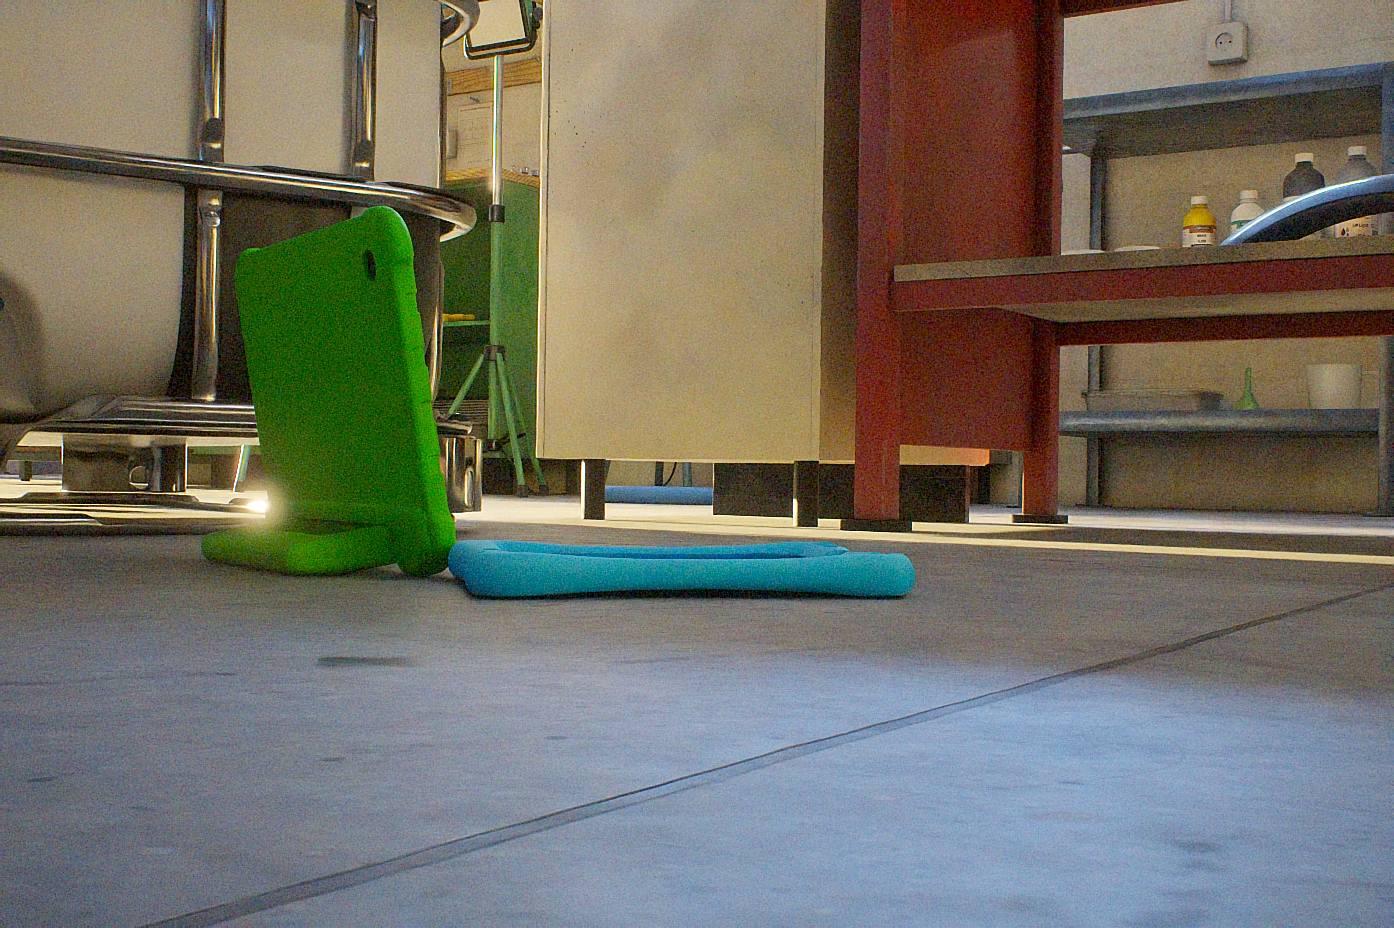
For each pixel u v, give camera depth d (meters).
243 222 1.466
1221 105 3.312
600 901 0.227
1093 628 0.660
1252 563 1.217
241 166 1.441
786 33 1.924
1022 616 0.713
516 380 4.410
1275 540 1.721
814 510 1.955
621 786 0.311
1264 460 3.713
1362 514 3.331
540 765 0.332
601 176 2.067
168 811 0.282
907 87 1.920
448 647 0.553
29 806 0.285
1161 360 3.844
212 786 0.305
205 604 0.713
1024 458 2.280
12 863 0.244
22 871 0.239
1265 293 1.613
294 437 1.055
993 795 0.308
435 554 0.903
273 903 0.224
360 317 0.933
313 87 1.507
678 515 2.411
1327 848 0.267
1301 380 3.672
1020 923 0.219
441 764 0.332
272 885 0.233
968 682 0.478
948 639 0.606
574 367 2.086
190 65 1.442
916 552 1.317
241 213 1.465
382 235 0.889
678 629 0.630
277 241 1.484
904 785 0.316
